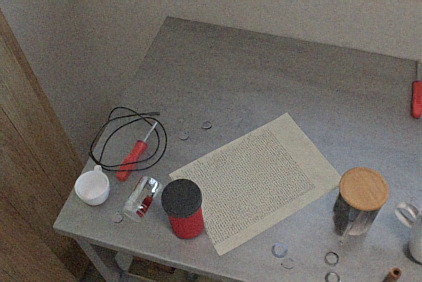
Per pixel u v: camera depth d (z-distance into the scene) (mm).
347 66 1148
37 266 1373
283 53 1180
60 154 1366
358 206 802
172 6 1252
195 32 1234
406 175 968
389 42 1139
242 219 922
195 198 811
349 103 1081
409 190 948
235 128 1051
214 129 1051
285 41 1204
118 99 1688
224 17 1230
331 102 1085
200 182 974
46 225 1374
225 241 898
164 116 1077
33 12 1184
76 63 1438
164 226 920
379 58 1160
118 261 1277
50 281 1468
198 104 1094
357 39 1161
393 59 1156
